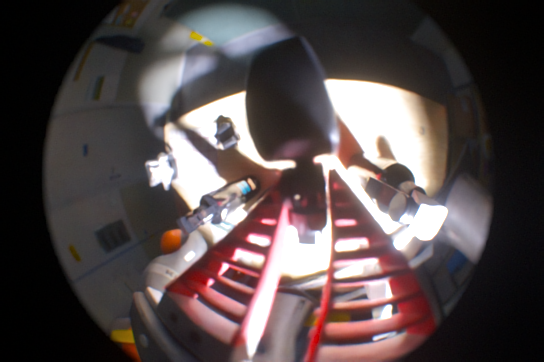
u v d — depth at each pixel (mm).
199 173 432
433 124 121
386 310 55
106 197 592
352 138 236
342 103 225
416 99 133
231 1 316
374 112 200
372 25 350
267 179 334
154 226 1175
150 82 893
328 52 679
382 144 209
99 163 509
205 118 368
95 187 461
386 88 168
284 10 457
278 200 59
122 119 705
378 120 200
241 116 320
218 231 464
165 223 1345
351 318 756
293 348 160
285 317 283
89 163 381
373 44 468
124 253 669
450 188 96
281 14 509
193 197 485
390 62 467
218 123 351
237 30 693
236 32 720
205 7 309
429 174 156
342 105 226
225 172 382
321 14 438
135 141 930
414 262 179
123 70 459
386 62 488
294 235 265
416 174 178
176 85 1284
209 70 1119
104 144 546
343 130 240
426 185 165
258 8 434
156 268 174
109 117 534
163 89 1113
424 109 127
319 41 665
